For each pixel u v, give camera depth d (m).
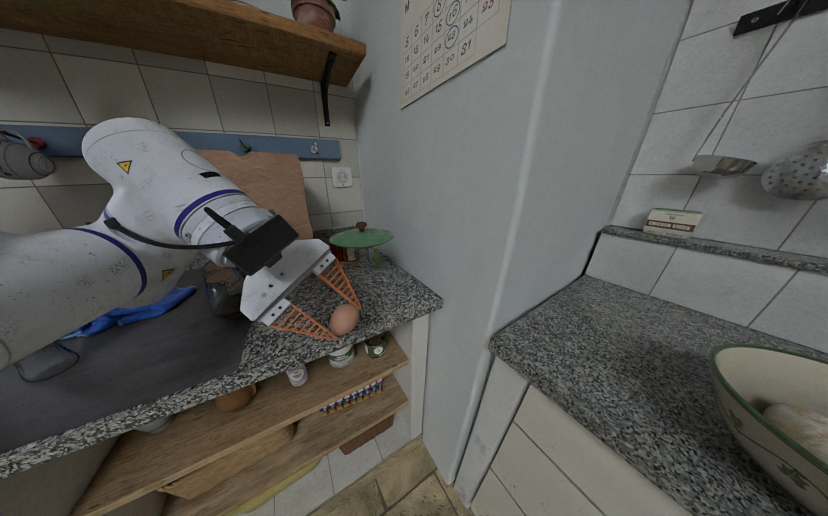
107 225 0.190
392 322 0.406
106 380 0.252
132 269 0.196
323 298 0.470
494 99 0.267
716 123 0.344
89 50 0.383
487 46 0.253
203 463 0.354
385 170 0.620
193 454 0.359
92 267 0.164
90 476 0.312
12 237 0.137
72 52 0.372
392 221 0.653
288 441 0.553
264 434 0.408
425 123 0.406
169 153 0.201
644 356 0.296
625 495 0.222
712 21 0.338
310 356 0.329
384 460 0.733
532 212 0.297
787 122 0.300
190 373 0.270
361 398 0.683
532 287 0.407
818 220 0.294
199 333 0.348
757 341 0.313
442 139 0.374
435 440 0.729
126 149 0.182
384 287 0.520
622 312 0.405
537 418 0.319
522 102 0.236
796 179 0.289
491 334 0.379
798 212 0.309
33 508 0.238
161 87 0.461
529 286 0.395
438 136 0.382
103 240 0.182
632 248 0.476
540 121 0.233
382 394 0.711
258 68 0.536
